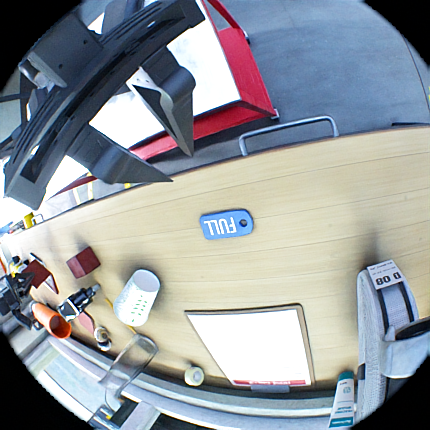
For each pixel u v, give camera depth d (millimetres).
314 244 293
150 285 394
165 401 530
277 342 370
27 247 701
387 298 139
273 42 903
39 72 97
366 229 261
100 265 478
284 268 320
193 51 382
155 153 1107
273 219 302
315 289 315
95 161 105
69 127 86
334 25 746
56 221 502
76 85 69
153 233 380
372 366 120
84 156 100
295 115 1015
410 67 660
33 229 601
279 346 373
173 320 451
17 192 76
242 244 330
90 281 529
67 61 68
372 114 867
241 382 465
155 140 1064
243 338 393
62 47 61
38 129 71
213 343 428
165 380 590
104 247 447
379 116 855
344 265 287
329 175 258
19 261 728
